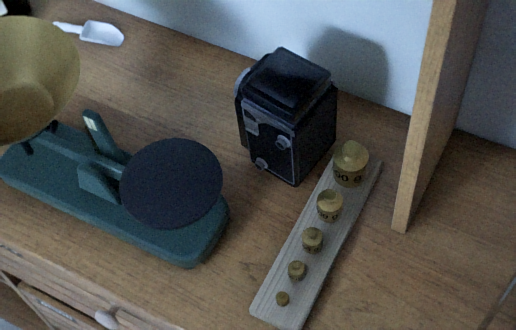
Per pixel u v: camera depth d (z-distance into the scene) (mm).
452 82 674
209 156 754
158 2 978
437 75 573
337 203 788
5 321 1753
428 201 832
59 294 1064
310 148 805
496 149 865
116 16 1035
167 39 1003
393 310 763
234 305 779
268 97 746
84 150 799
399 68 841
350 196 825
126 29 1020
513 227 806
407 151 677
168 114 930
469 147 869
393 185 848
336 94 788
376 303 769
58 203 834
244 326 765
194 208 721
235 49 976
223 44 981
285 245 797
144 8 1007
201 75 963
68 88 770
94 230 843
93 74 978
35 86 823
